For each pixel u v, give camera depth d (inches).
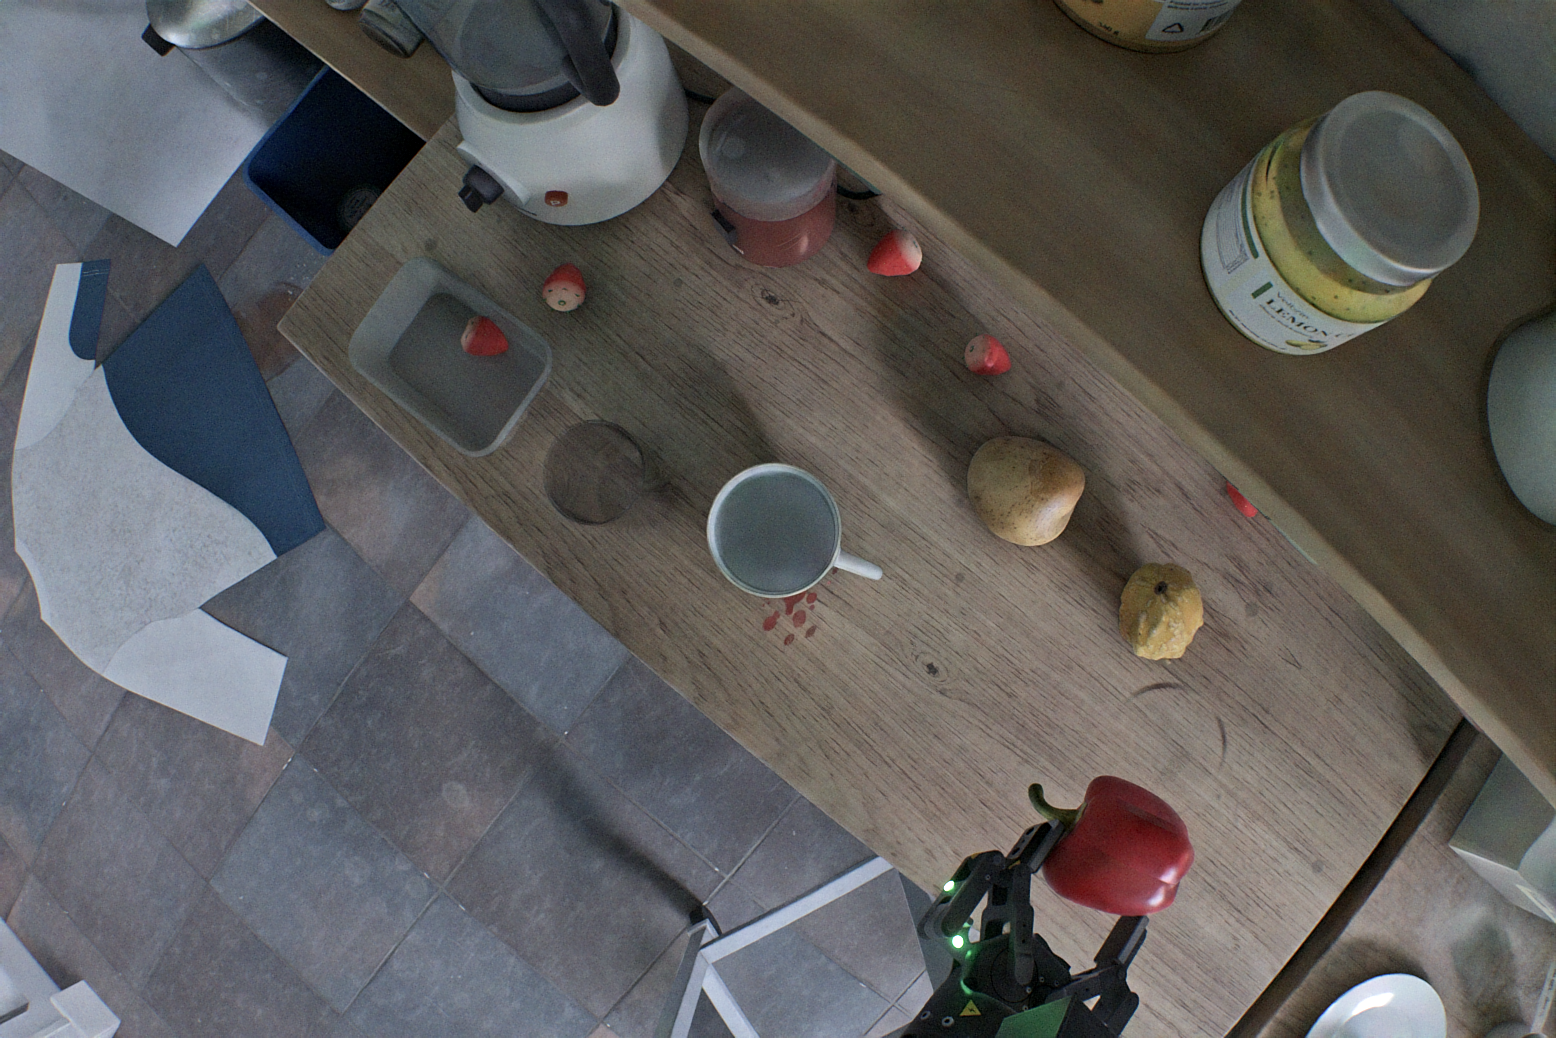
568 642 66.56
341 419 67.43
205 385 67.44
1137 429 31.56
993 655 31.20
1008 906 21.74
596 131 26.71
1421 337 13.01
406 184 32.08
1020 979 20.70
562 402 31.65
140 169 59.01
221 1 44.11
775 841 65.83
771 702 31.14
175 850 65.79
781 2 13.28
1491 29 12.18
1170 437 31.54
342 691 66.39
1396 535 12.86
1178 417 13.19
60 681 66.44
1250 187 11.02
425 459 31.57
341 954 65.35
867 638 31.24
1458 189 9.57
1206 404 12.96
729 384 31.66
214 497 66.98
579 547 31.41
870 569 28.54
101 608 66.52
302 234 50.90
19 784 65.95
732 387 31.66
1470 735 31.40
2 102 43.88
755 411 31.62
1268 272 11.11
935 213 13.25
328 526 67.01
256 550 66.75
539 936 65.47
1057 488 29.02
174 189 63.66
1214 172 13.14
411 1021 65.09
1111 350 13.03
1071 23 13.26
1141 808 22.79
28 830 65.74
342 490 67.15
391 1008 65.14
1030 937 21.31
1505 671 12.74
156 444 67.22
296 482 66.99
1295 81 13.22
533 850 65.81
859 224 31.93
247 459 67.11
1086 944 30.68
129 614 66.47
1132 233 13.08
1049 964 21.52
